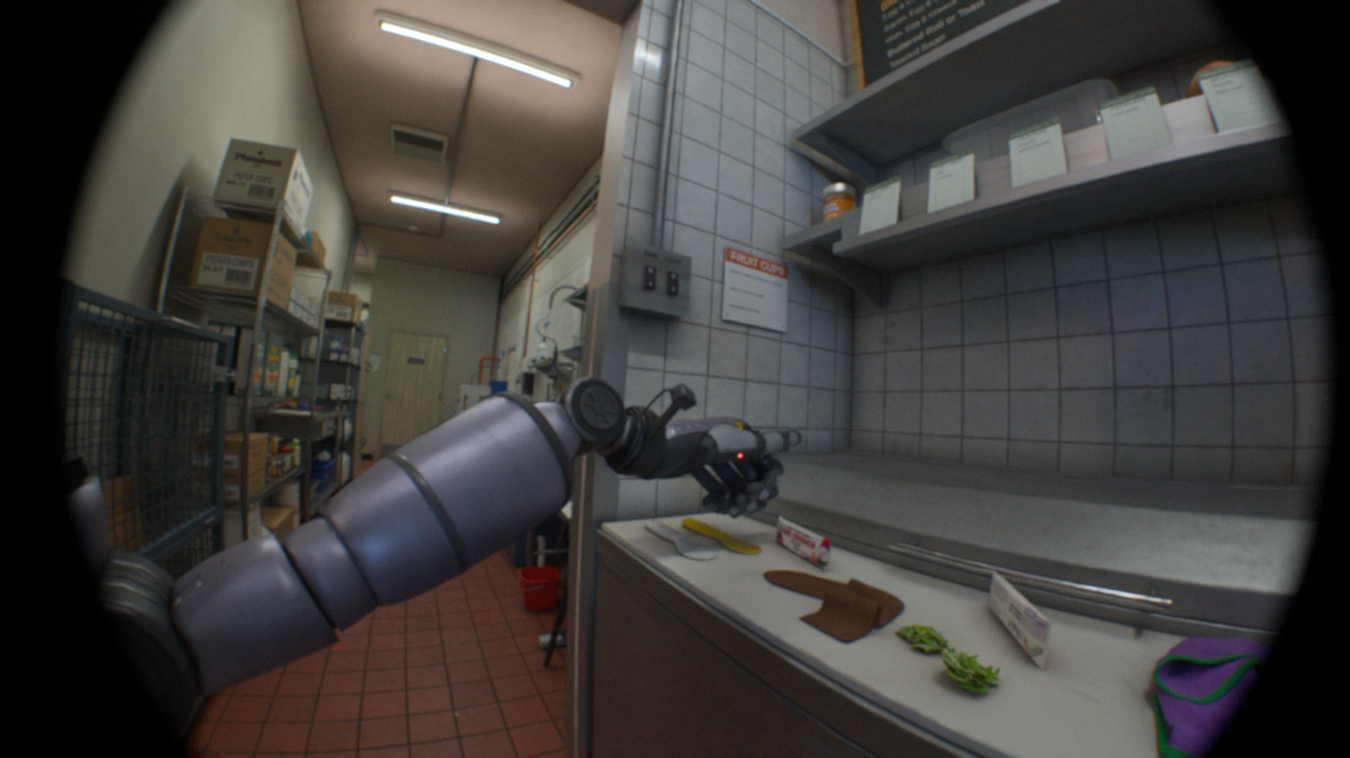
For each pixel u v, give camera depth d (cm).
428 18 193.4
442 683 138.1
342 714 107.1
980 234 85.3
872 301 113.8
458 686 138.4
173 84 91.4
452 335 667.3
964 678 29.2
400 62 224.7
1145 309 64.7
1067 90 74.8
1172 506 39.4
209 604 18.9
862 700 30.2
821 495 76.0
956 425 96.2
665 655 54.5
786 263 110.3
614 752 64.8
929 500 62.1
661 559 59.5
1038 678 28.2
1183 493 46.6
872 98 91.2
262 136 177.6
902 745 26.2
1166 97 58.5
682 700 50.2
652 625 58.1
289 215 153.7
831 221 93.0
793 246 103.0
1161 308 62.2
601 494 79.9
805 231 99.5
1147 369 64.0
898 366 110.9
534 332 469.0
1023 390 84.1
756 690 40.0
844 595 42.6
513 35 213.2
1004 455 86.1
